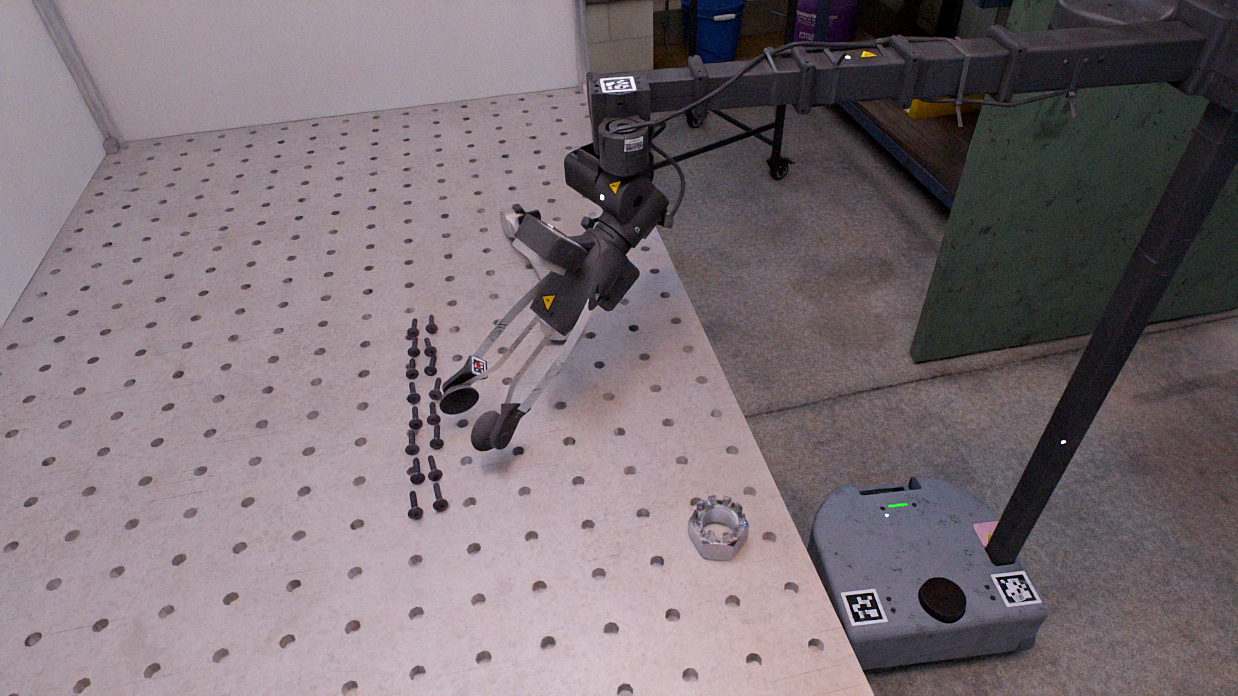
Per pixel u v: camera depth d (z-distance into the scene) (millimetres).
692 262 2266
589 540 678
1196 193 825
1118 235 1745
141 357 880
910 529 1368
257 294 963
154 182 1186
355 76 1308
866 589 1283
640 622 619
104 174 1211
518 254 1011
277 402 819
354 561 670
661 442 761
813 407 1815
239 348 887
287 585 655
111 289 981
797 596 632
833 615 618
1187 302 1960
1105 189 1645
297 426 792
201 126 1305
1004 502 1597
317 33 1251
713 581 644
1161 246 874
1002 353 1934
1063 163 1574
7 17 1051
